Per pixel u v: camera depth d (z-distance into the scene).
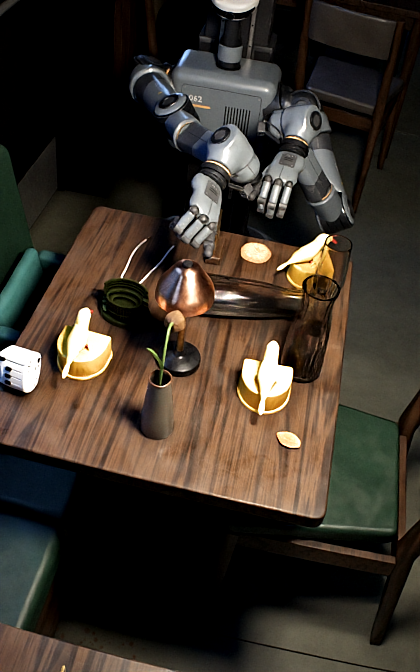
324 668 1.702
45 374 1.310
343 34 2.651
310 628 1.776
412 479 2.144
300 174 1.716
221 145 1.375
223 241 1.617
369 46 2.647
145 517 1.918
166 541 1.868
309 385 1.359
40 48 2.497
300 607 1.816
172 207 3.025
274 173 1.527
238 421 1.279
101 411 1.263
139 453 1.208
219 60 1.877
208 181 1.360
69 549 1.583
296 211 3.099
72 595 1.776
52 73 2.669
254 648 1.725
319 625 1.784
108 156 2.913
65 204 2.966
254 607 1.804
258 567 1.888
